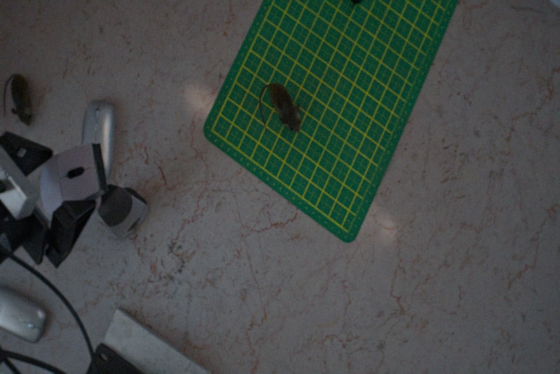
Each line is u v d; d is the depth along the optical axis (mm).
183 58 905
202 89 902
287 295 883
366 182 891
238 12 910
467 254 887
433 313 882
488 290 884
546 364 877
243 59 903
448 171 895
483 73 905
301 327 880
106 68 904
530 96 903
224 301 883
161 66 905
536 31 910
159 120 899
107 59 905
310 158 893
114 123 891
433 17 908
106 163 877
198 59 905
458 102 902
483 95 903
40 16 910
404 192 893
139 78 903
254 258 887
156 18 909
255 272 885
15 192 538
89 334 879
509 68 906
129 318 864
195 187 893
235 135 895
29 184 556
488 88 904
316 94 899
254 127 896
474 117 901
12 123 899
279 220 890
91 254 886
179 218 890
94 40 907
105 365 849
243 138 895
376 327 880
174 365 859
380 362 877
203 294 883
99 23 909
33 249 636
